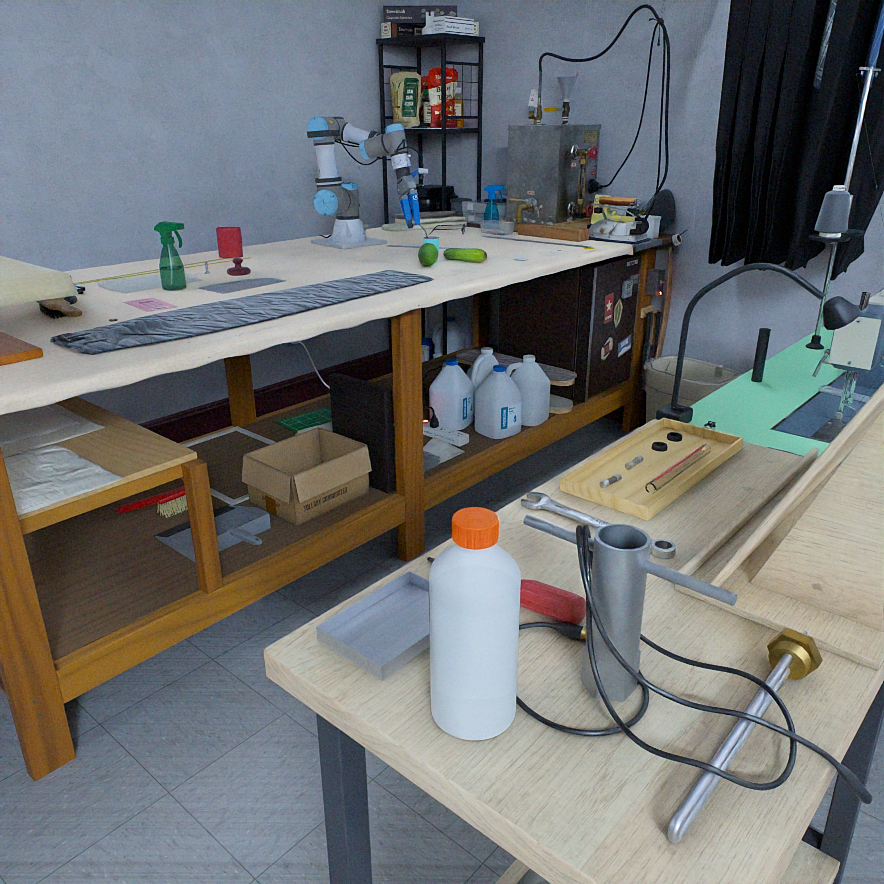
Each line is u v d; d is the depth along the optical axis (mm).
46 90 2586
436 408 2875
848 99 2223
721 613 783
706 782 557
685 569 818
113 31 2697
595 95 3235
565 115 3197
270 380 3581
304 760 1723
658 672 700
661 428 1233
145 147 2876
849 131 2234
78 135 2693
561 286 3008
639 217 2938
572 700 667
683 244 3172
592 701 666
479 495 2914
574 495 1025
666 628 760
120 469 1726
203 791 1649
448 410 2854
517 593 592
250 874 1471
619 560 612
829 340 2083
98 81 2699
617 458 1126
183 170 3009
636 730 635
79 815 1599
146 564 2032
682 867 522
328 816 817
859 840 1537
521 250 2775
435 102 3494
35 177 2624
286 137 3320
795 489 701
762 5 2230
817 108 2212
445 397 2840
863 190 2217
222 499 2359
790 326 2989
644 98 2888
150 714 1860
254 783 1666
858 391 1696
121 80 2755
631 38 3070
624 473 1079
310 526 2213
